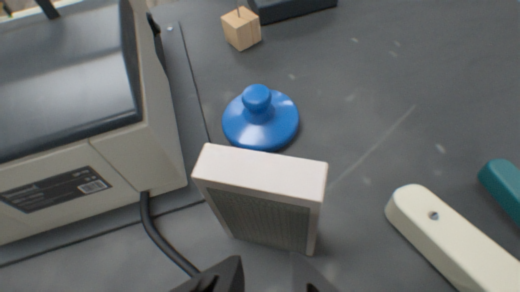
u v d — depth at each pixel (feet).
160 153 0.629
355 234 0.661
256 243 0.675
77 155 0.561
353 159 0.771
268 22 1.136
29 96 0.536
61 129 0.522
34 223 0.692
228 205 0.509
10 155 0.518
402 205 0.587
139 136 0.571
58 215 0.695
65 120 0.526
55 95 0.537
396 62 0.955
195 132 0.861
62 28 0.617
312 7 1.141
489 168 0.629
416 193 0.596
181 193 0.752
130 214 0.734
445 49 0.964
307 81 0.950
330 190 0.729
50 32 0.614
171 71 1.030
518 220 0.596
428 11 1.087
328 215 0.694
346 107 0.872
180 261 0.649
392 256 0.626
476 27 1.008
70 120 0.526
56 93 0.538
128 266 0.677
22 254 0.705
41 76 0.546
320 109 0.878
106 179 0.643
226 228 0.634
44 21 0.645
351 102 0.880
